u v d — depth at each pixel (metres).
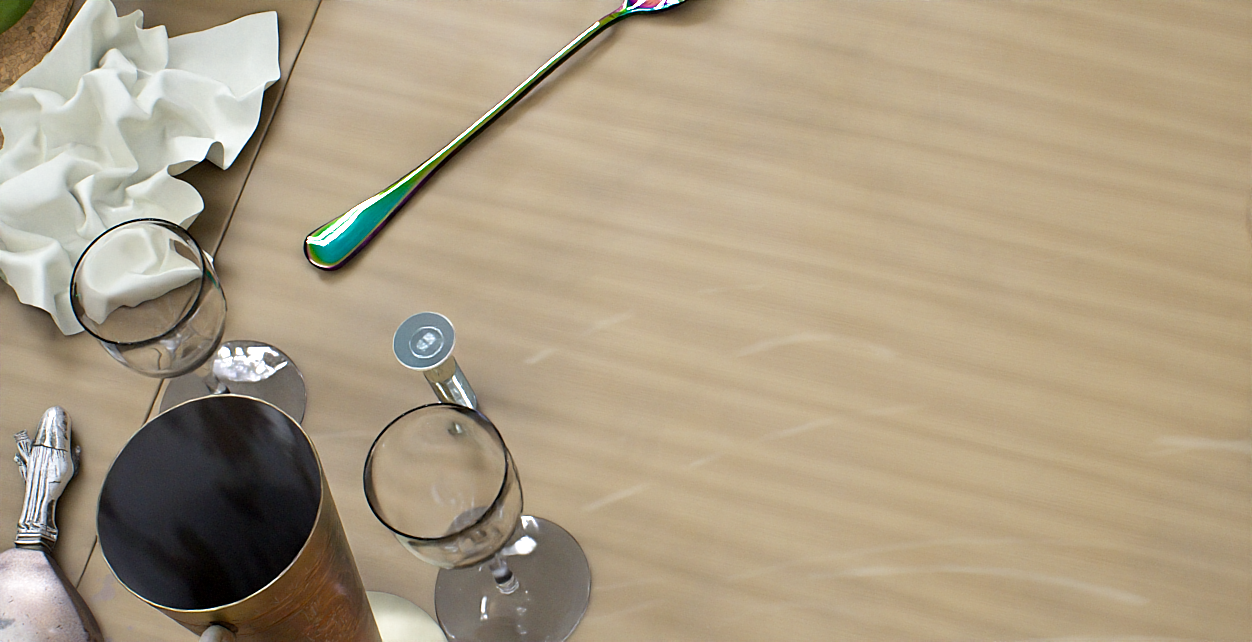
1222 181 1.111
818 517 1.085
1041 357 1.095
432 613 1.097
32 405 1.166
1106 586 1.054
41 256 1.166
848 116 1.152
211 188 1.192
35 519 1.131
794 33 1.172
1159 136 1.124
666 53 1.179
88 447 1.153
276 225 1.179
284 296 1.165
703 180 1.152
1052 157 1.128
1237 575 1.047
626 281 1.140
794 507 1.088
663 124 1.166
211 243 1.181
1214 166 1.114
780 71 1.166
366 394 1.140
